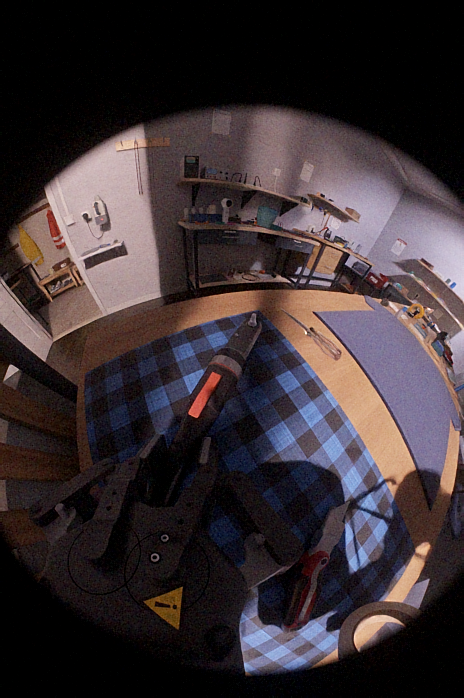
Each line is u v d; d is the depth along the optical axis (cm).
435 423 20.8
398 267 148.1
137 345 17.9
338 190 75.5
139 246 84.3
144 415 13.9
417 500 12.6
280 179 65.7
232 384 14.1
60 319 108.7
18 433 6.5
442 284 94.6
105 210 40.7
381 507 12.1
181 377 16.6
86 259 63.6
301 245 101.8
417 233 84.3
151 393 15.1
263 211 70.5
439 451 17.2
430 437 18.5
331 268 140.7
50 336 89.0
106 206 39.7
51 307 118.3
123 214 53.1
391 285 150.0
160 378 16.1
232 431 14.8
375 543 9.7
